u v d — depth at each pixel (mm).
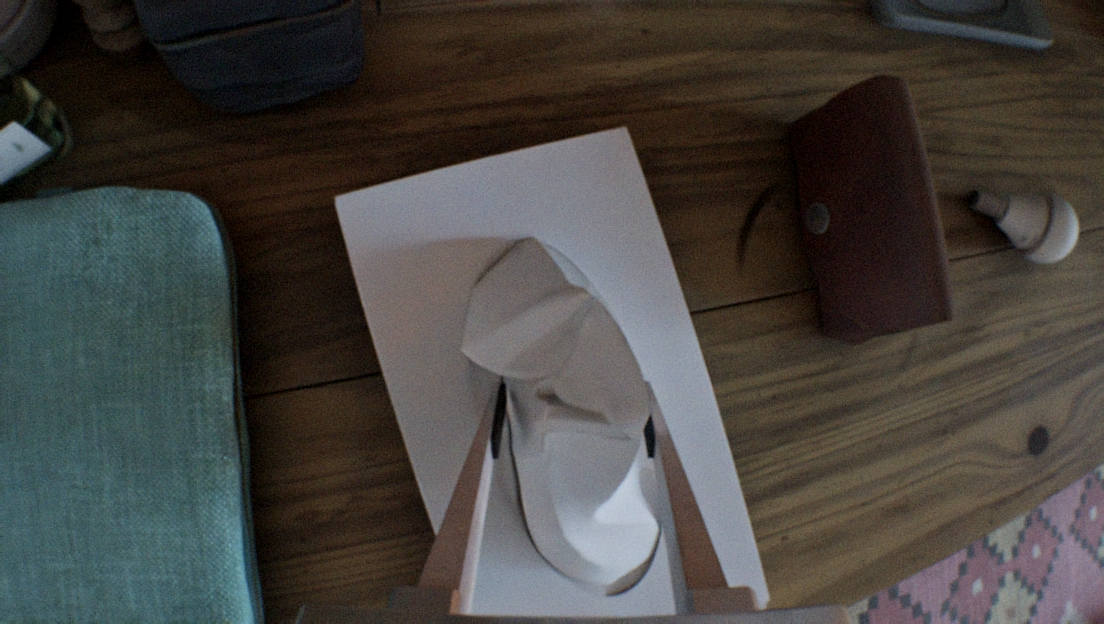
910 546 303
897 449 307
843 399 302
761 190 304
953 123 342
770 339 296
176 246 213
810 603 287
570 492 198
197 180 248
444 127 273
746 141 305
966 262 331
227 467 211
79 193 209
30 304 197
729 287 294
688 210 293
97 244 207
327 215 258
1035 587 1205
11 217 199
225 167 251
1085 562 1257
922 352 316
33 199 209
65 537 195
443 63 276
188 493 205
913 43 342
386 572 248
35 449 195
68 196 207
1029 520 1213
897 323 250
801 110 315
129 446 204
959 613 1145
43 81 235
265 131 256
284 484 243
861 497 299
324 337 253
